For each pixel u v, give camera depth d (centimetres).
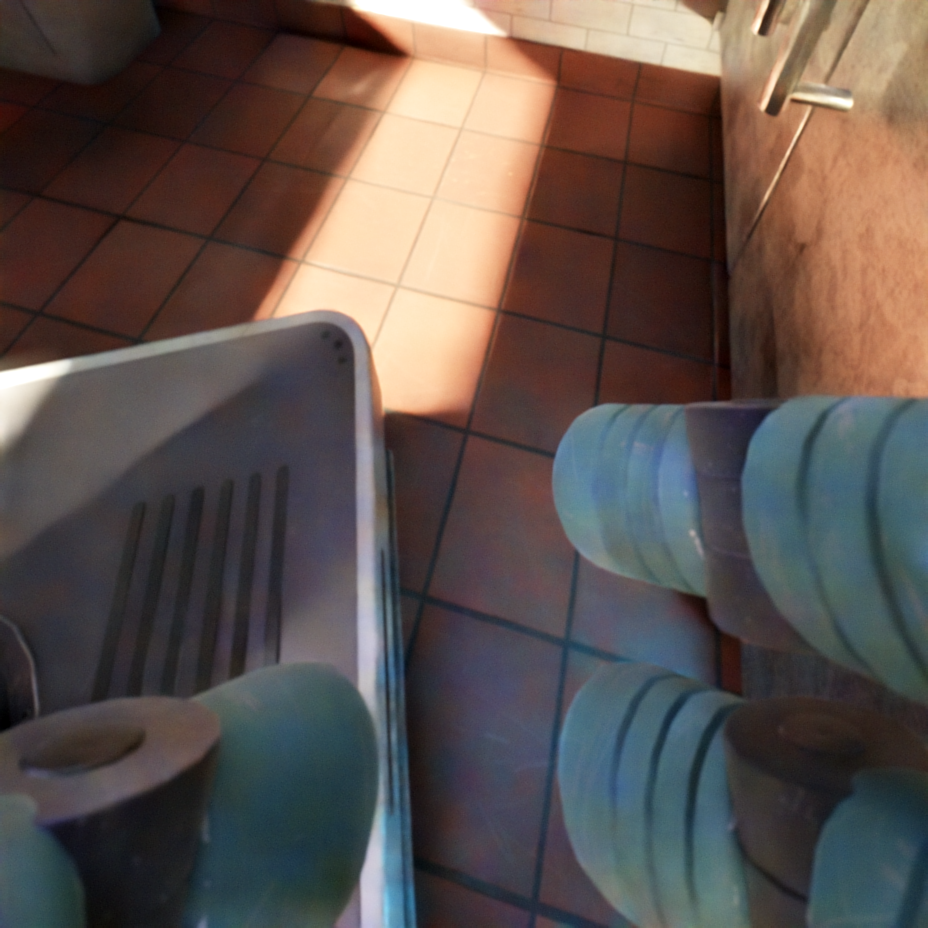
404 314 89.9
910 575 5.9
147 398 55.1
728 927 7.2
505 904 52.0
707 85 120.5
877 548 6.3
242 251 96.0
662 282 96.1
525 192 107.5
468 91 125.7
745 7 87.8
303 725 8.8
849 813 6.7
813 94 45.0
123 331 85.8
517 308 91.6
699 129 121.4
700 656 64.2
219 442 52.8
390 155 112.0
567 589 67.7
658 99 125.6
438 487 74.1
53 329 85.4
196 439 52.9
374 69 129.1
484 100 124.0
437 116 120.0
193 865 7.1
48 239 95.6
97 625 43.9
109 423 53.4
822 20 40.6
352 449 53.0
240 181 105.8
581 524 10.5
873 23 43.4
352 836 8.5
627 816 8.4
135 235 97.0
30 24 110.5
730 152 80.9
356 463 52.3
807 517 7.2
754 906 7.1
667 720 9.0
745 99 77.8
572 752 9.4
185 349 58.4
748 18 84.6
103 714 8.3
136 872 6.5
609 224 103.6
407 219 102.0
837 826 6.7
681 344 88.9
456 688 61.5
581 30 120.2
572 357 86.6
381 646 44.9
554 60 125.1
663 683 9.6
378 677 42.9
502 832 54.9
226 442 52.8
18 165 105.7
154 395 55.3
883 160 38.3
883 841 6.3
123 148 109.7
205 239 97.2
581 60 123.5
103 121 114.2
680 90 122.8
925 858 6.1
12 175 104.1
